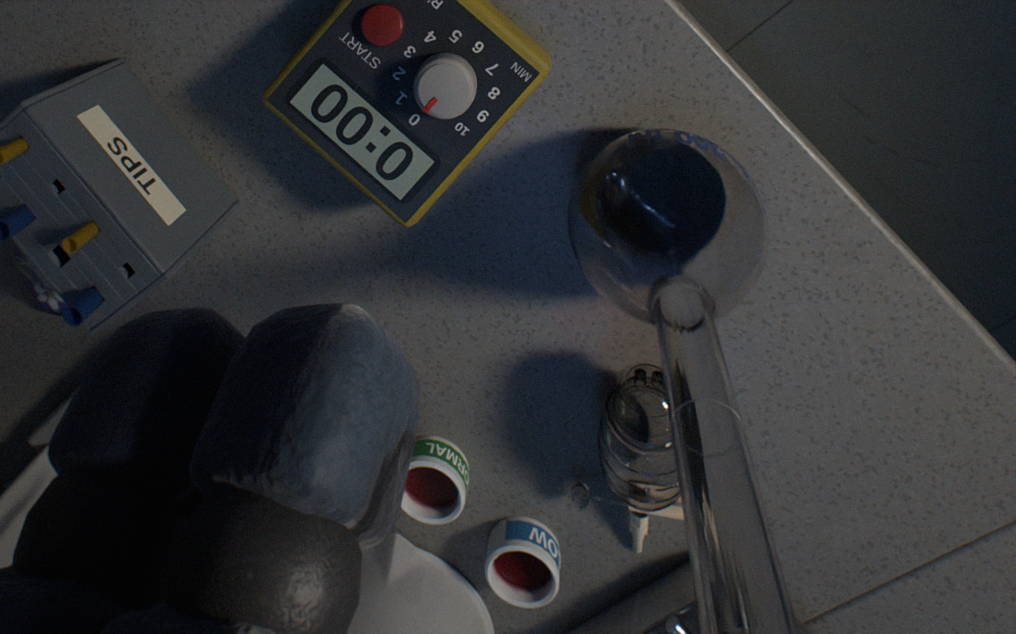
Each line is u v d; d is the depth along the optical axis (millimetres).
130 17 342
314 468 54
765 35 1109
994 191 1085
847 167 1122
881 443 308
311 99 294
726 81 291
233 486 56
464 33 290
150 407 65
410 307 342
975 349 292
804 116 1121
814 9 1087
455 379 345
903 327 296
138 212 297
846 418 309
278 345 63
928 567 315
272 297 357
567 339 328
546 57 293
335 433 56
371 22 288
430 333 343
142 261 290
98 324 301
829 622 329
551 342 330
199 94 343
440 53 287
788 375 310
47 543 59
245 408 59
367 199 335
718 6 1114
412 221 295
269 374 61
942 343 294
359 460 57
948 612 316
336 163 296
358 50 293
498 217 324
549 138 311
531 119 311
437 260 334
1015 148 1068
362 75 293
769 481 322
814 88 1109
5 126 290
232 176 348
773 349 309
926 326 294
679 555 338
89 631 54
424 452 343
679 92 296
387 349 64
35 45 356
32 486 367
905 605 320
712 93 293
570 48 302
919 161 1099
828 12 1084
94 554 59
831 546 322
